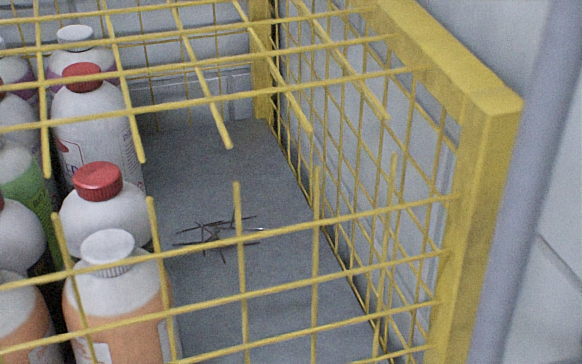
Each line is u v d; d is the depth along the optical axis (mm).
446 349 546
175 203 925
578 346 452
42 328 571
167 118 1092
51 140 932
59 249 784
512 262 322
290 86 457
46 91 1011
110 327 444
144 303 566
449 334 536
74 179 632
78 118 426
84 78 466
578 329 448
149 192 943
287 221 895
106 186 627
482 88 442
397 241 647
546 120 276
